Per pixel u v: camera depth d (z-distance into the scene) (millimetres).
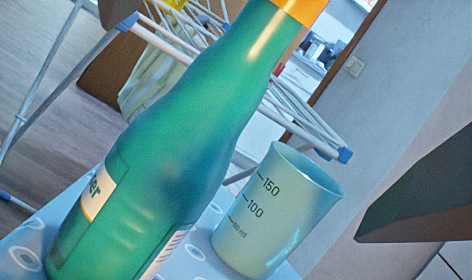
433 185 100
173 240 266
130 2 119
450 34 2365
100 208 259
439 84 2269
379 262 2388
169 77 1519
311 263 2352
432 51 2417
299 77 4281
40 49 3888
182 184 254
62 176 2494
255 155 4404
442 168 103
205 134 260
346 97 2814
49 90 3322
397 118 2395
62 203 354
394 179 2274
